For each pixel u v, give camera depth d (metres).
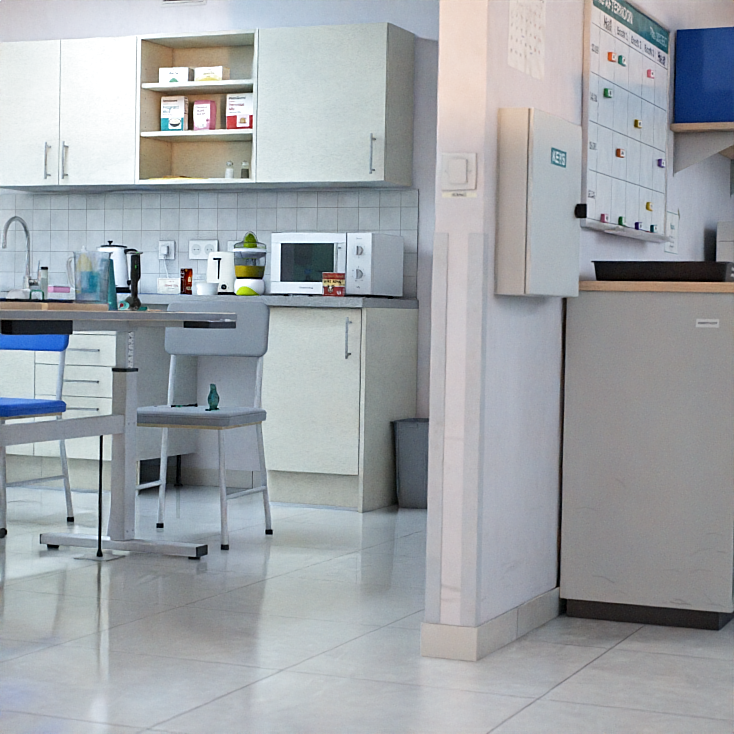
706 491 4.359
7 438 4.891
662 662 3.944
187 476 7.730
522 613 4.226
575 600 4.503
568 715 3.402
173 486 7.634
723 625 4.412
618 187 4.955
